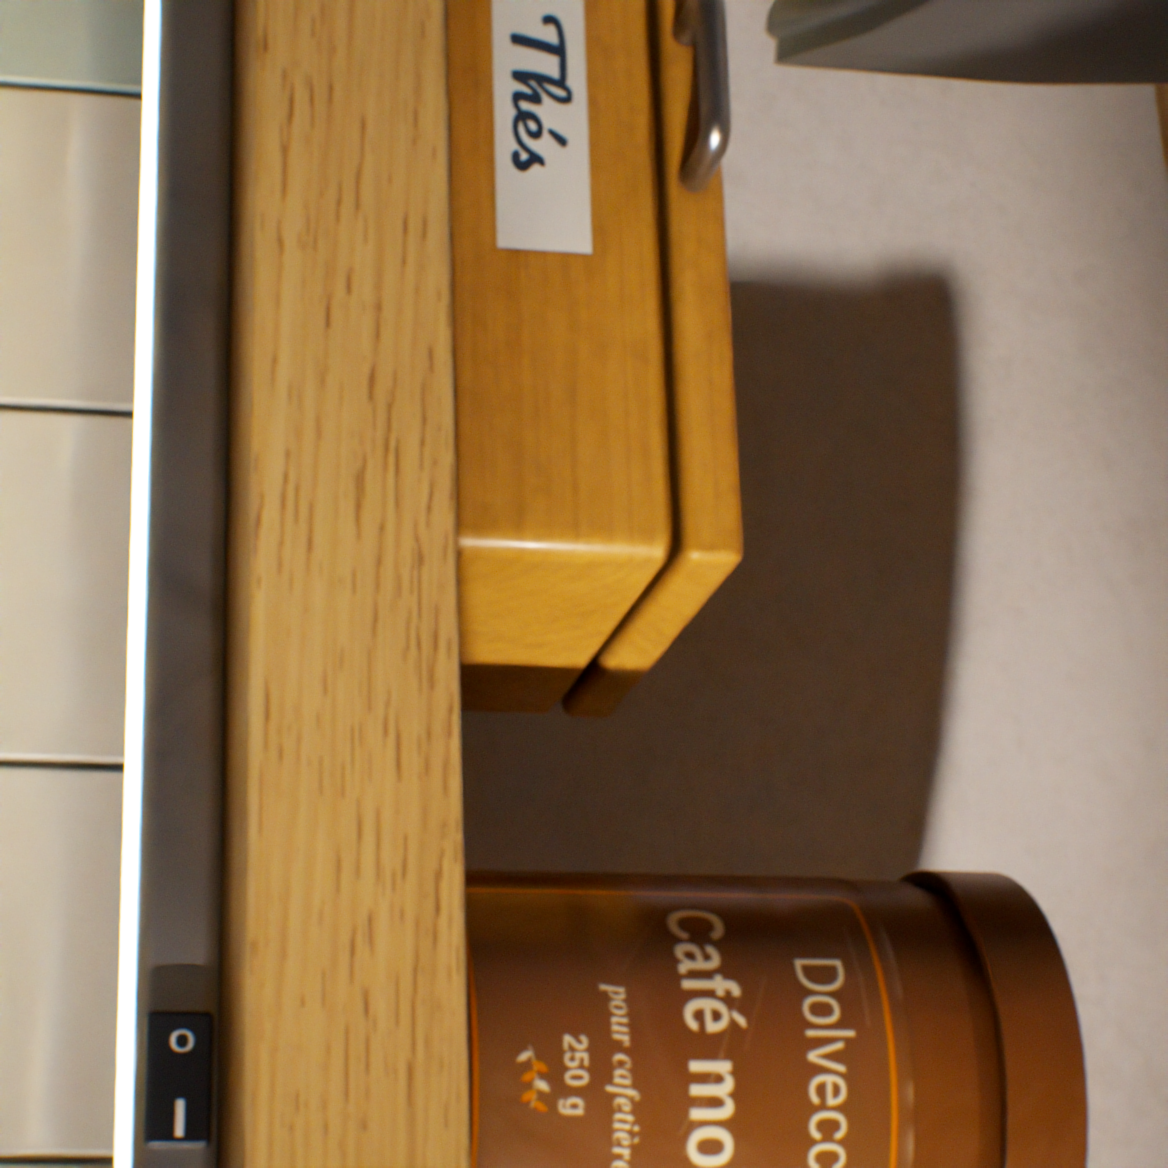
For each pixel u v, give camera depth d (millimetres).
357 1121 446
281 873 459
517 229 559
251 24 529
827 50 113
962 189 807
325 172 512
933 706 741
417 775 470
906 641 746
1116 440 784
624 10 583
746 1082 521
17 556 697
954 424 776
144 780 499
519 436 543
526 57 573
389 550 485
